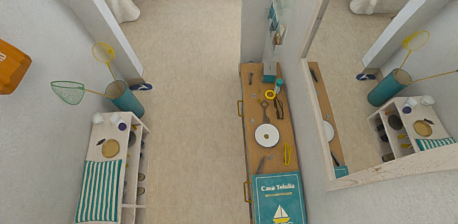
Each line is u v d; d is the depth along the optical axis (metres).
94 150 1.420
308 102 0.903
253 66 1.288
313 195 0.870
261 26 1.617
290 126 1.114
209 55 2.375
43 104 1.070
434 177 0.316
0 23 0.895
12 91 0.857
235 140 1.935
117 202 1.252
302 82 0.962
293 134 1.097
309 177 0.919
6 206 0.877
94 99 1.568
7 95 0.895
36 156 1.011
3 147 0.870
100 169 1.324
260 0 1.391
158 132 1.970
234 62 2.327
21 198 0.931
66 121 1.241
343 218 0.611
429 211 0.327
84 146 1.407
